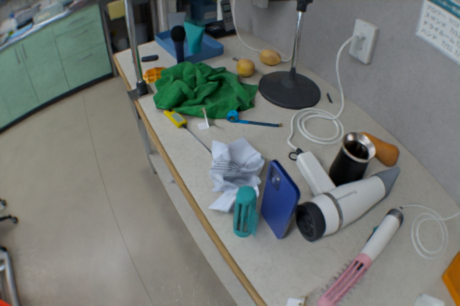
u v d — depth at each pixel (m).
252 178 0.585
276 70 0.901
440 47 0.428
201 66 0.832
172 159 0.624
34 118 1.991
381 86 0.666
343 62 0.761
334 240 0.484
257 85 0.833
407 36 0.509
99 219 1.360
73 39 1.833
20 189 1.446
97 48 2.040
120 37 2.580
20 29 1.610
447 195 0.536
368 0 0.560
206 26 1.080
